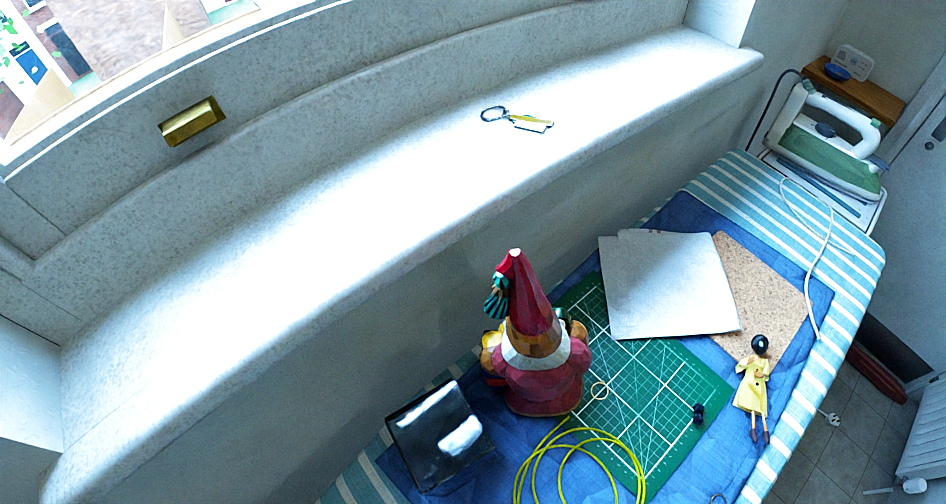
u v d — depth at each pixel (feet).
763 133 3.342
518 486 1.164
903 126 2.910
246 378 0.701
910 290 3.737
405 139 1.104
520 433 1.265
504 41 1.191
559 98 1.272
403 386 1.534
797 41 2.319
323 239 0.870
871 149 1.959
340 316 0.825
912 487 2.928
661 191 2.281
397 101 1.066
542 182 1.085
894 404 4.290
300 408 1.100
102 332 0.661
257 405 0.936
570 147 1.116
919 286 3.619
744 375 1.424
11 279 0.464
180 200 0.741
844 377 4.510
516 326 0.829
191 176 0.733
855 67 2.844
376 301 1.078
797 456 3.922
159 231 0.734
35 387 0.491
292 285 0.790
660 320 1.508
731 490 1.175
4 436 0.364
